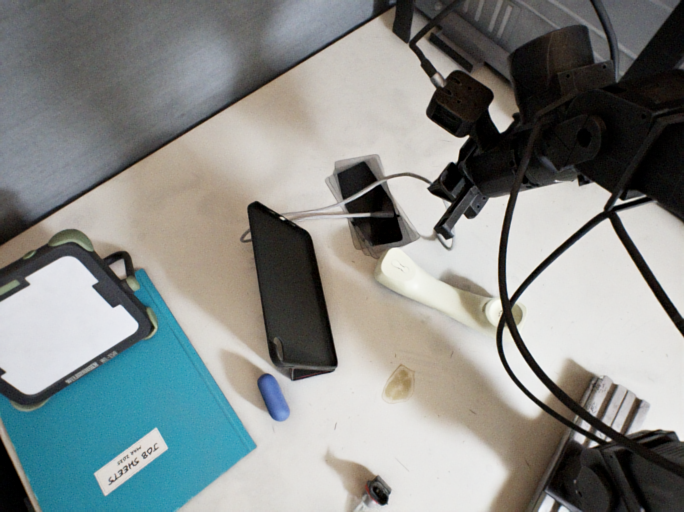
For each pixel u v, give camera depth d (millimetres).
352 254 629
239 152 699
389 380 561
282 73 782
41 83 527
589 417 251
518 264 619
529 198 660
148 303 599
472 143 462
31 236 647
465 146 458
